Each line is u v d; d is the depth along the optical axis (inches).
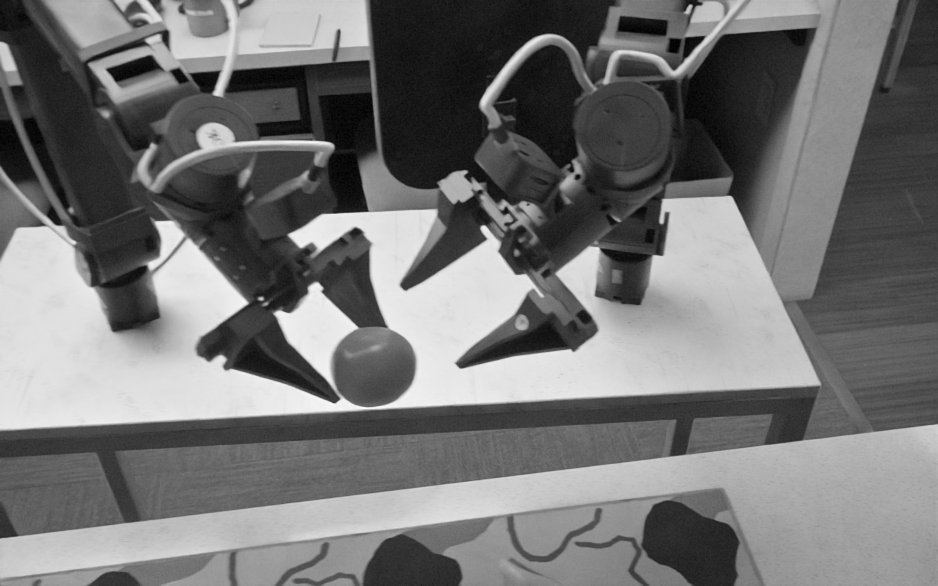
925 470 33.37
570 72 67.90
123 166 27.93
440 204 28.42
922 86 127.55
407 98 66.54
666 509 32.12
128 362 39.83
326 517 31.97
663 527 31.57
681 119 26.40
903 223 104.30
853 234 102.83
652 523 31.69
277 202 24.67
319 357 40.01
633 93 24.50
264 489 77.27
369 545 31.08
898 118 121.25
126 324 41.23
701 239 46.07
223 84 27.82
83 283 43.74
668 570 30.33
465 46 64.69
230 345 26.27
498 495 32.63
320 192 25.44
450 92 66.62
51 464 79.32
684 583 29.97
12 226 74.11
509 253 27.17
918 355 88.70
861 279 97.08
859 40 76.72
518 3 63.69
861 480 33.05
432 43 64.20
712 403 39.03
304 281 27.67
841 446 34.21
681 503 32.30
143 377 39.17
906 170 112.21
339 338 40.89
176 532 31.54
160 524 31.78
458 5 62.88
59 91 34.82
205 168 24.88
